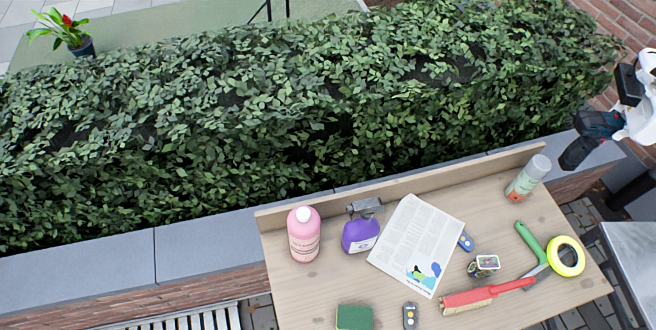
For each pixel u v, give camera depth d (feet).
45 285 4.111
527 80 4.680
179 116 4.049
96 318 4.886
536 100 5.280
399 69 4.300
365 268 3.338
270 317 5.441
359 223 3.064
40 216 4.288
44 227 4.433
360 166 5.332
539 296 3.124
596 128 2.350
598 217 6.412
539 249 3.337
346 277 3.287
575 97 5.319
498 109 4.891
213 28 9.948
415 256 3.401
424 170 5.209
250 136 4.056
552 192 5.711
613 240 3.733
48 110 3.905
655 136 2.016
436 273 3.294
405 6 5.177
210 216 4.758
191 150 4.134
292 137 4.296
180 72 4.324
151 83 4.256
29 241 4.782
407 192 3.672
